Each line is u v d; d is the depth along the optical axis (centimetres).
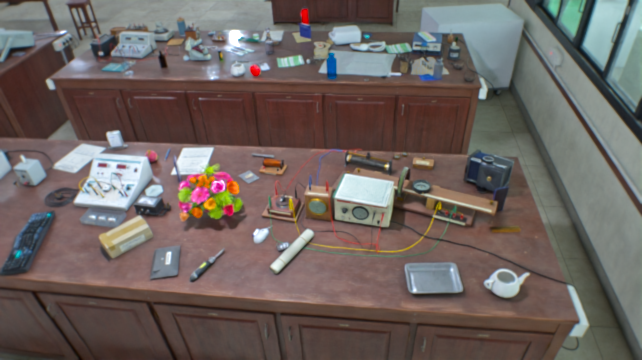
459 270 208.5
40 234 231.2
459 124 385.2
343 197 226.7
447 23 469.3
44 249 227.3
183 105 405.1
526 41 494.6
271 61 411.8
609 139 306.8
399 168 273.7
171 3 893.4
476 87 361.5
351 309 199.3
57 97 499.8
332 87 378.6
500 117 493.3
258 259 218.0
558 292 196.4
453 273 206.5
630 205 277.2
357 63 393.3
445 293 198.3
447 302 194.5
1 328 248.0
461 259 213.9
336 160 282.5
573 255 329.8
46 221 238.9
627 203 280.7
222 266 215.0
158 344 236.6
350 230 232.1
